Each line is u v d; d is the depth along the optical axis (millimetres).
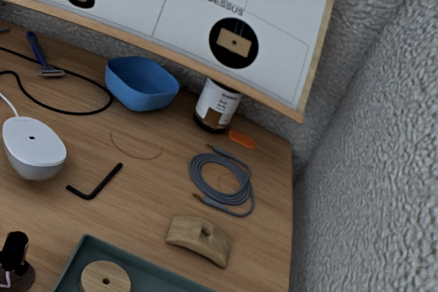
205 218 504
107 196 507
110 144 574
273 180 577
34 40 710
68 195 500
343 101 550
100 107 631
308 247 529
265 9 463
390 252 307
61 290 409
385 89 410
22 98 619
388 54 424
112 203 501
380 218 345
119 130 599
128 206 501
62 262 435
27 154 469
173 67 700
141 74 686
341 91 556
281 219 522
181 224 473
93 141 574
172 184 538
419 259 269
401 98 370
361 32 480
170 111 654
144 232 476
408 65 376
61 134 574
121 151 567
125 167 547
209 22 495
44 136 508
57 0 553
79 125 593
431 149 301
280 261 469
